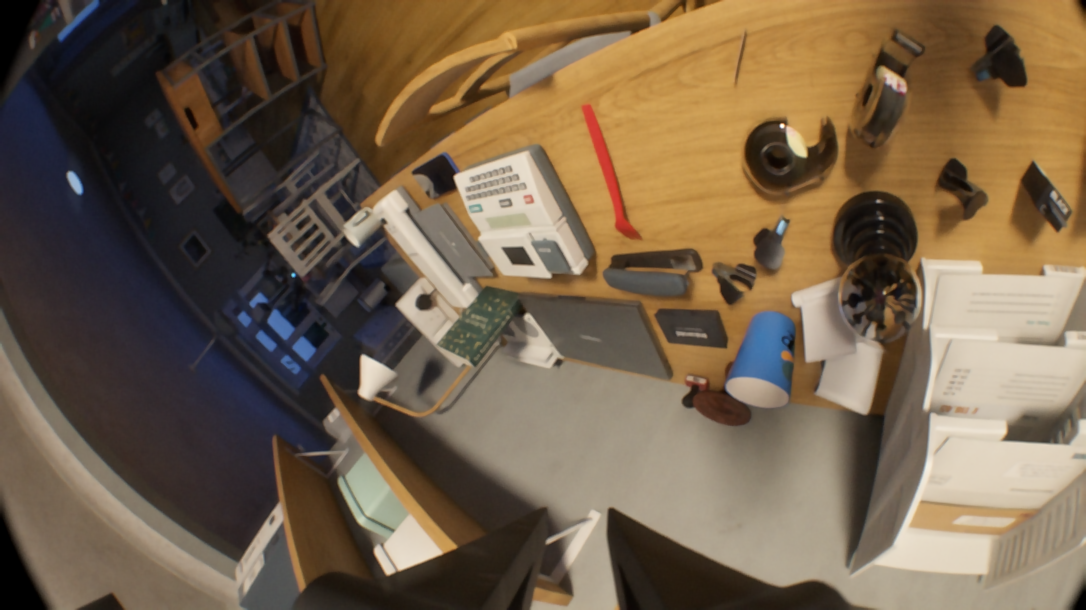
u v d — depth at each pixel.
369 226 0.943
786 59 0.227
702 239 0.434
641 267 0.501
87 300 1.004
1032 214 0.125
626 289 0.512
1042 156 0.090
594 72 0.342
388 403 0.955
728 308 0.495
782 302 0.426
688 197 0.401
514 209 0.506
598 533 0.596
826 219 0.311
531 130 0.453
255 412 3.109
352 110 1.965
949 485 0.177
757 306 0.458
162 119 2.797
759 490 0.503
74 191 1.130
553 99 0.397
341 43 1.508
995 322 0.204
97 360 0.888
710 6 0.229
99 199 1.786
